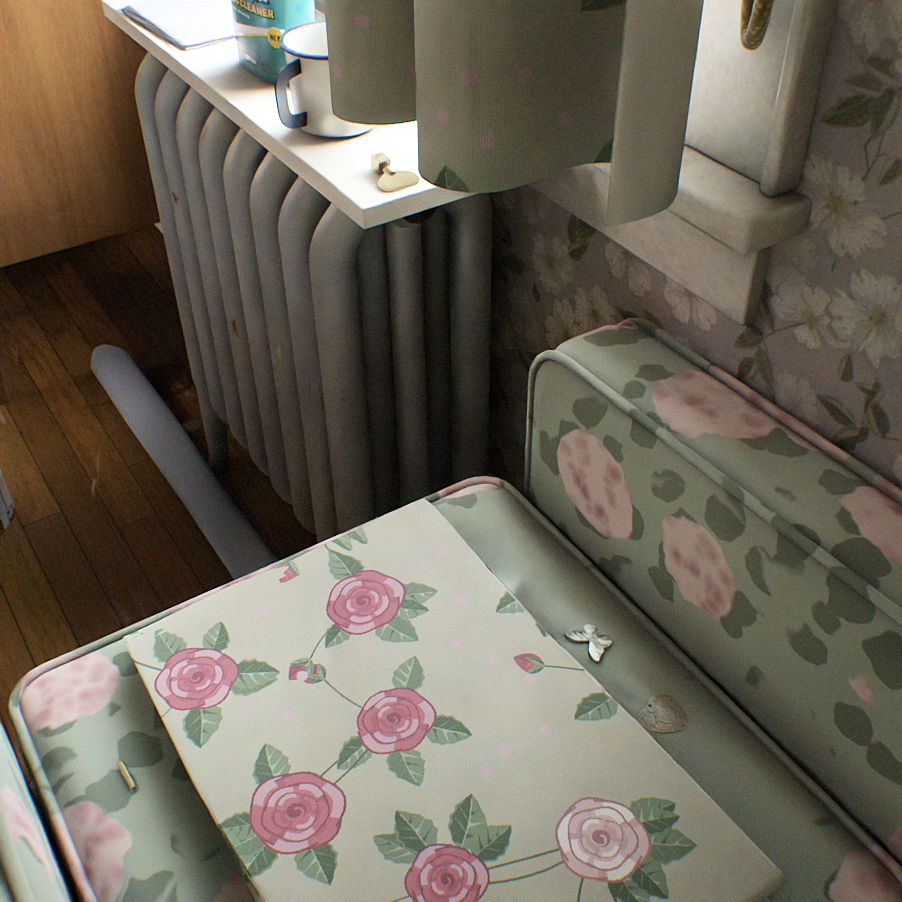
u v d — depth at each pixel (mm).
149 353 1876
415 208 873
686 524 781
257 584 840
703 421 789
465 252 1051
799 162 751
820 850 700
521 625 804
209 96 1044
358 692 760
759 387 880
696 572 792
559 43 574
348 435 1092
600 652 821
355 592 832
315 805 693
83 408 1760
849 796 732
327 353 1032
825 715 722
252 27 1008
